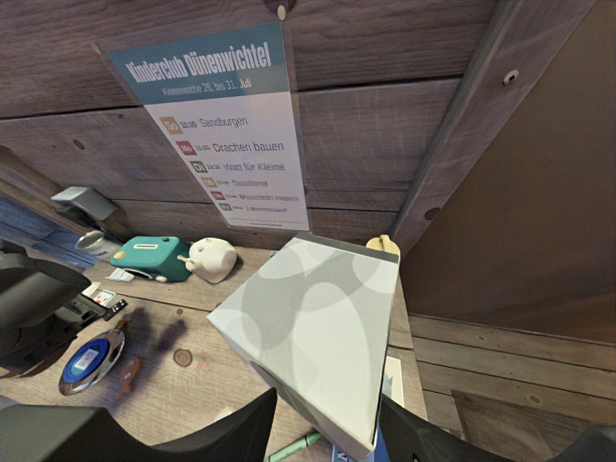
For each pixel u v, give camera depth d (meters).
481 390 0.733
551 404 0.688
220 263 0.370
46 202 0.650
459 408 0.690
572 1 0.098
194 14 0.145
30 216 1.662
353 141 0.205
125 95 0.209
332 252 0.160
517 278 0.500
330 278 0.132
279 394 0.134
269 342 0.095
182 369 0.309
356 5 0.127
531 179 0.264
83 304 0.253
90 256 1.515
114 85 0.202
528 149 0.237
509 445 0.493
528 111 0.210
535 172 0.256
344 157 0.223
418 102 0.166
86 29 0.166
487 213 0.329
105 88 0.206
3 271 0.150
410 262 0.527
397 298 0.353
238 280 0.419
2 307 0.152
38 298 0.166
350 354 0.085
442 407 0.712
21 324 0.163
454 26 0.127
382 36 0.137
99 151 0.290
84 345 0.334
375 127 0.189
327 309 0.109
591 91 0.185
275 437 0.244
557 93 0.192
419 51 0.140
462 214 0.346
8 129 0.286
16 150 0.325
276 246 0.449
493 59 0.120
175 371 0.308
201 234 0.469
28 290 0.161
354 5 0.128
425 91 0.158
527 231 0.343
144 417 0.271
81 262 1.477
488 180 0.283
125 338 0.345
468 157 0.173
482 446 0.575
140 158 0.286
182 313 0.377
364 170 0.233
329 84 0.167
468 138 0.160
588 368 0.746
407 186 0.240
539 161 0.244
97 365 0.306
